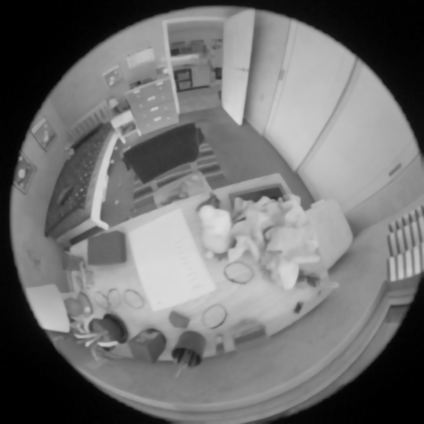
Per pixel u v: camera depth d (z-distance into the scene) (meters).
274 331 0.274
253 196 0.425
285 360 0.146
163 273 0.342
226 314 0.301
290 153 1.307
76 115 0.710
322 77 0.370
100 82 0.553
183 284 0.333
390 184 0.292
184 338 0.230
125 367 0.133
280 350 0.193
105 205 1.195
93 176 0.915
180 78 2.263
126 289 0.312
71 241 0.984
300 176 1.341
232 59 0.883
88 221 0.814
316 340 0.158
